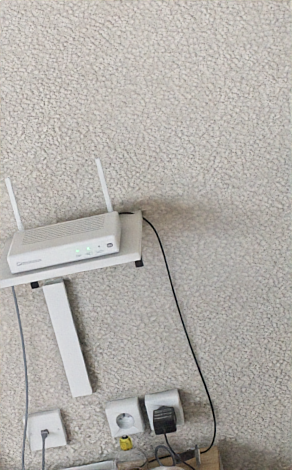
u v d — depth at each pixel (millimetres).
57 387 2981
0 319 2936
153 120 2754
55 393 2987
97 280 2885
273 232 2815
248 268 2847
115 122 2762
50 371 2969
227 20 2671
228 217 2812
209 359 2927
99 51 2714
